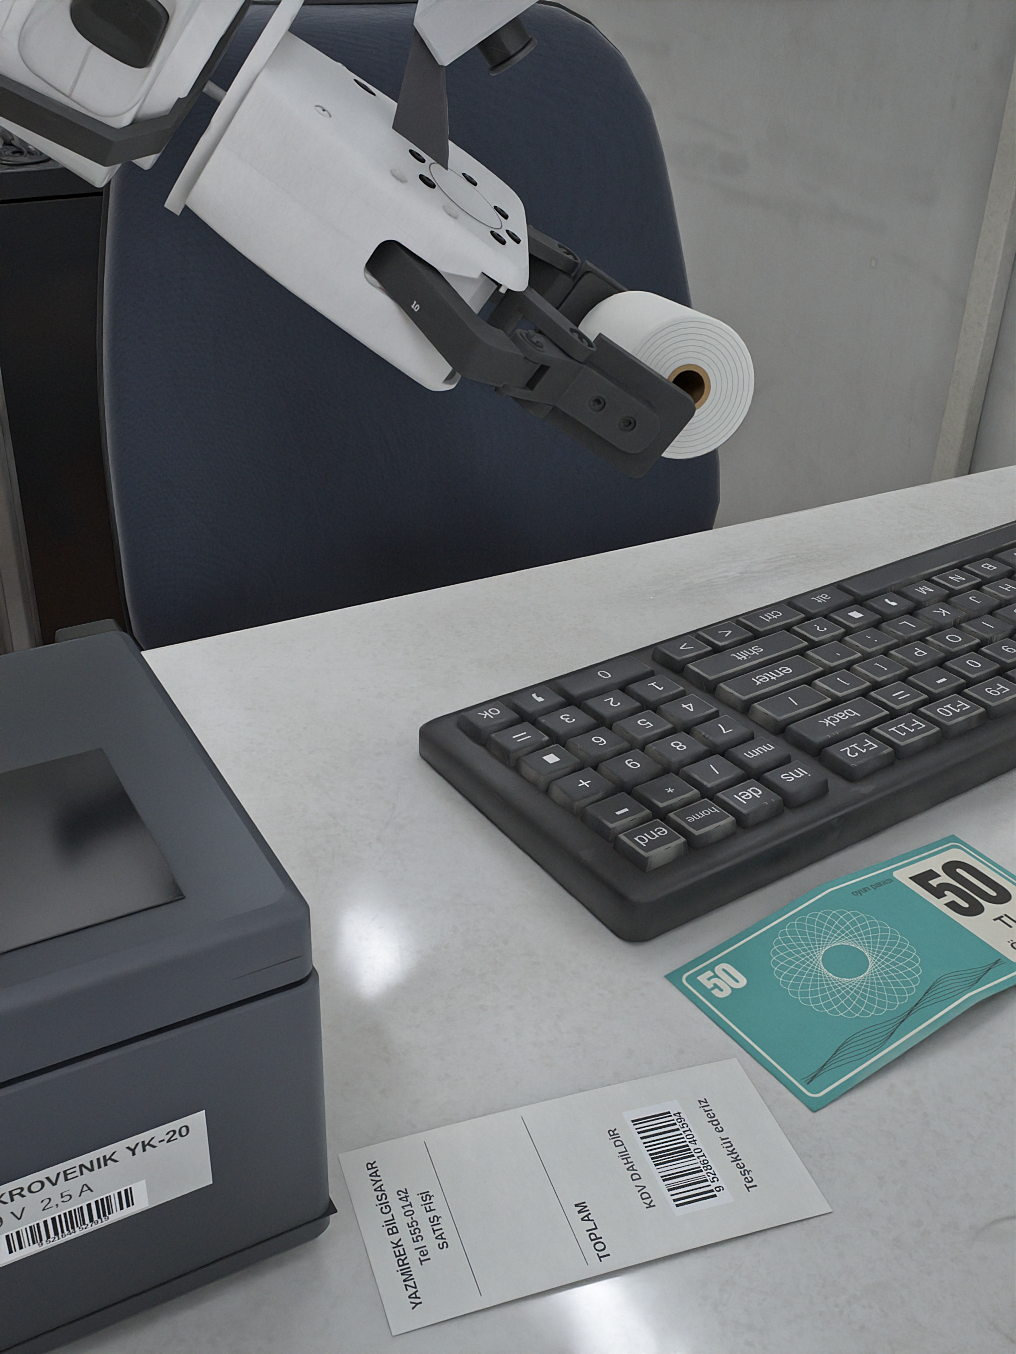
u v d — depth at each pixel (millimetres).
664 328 466
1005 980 456
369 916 480
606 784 508
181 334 855
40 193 1452
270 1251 357
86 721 368
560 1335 352
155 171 820
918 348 1181
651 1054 431
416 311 424
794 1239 378
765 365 1363
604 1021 442
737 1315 359
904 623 616
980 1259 375
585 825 496
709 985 456
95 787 343
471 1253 370
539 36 900
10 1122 297
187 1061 313
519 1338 351
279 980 317
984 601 635
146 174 819
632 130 932
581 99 914
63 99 410
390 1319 354
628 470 476
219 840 328
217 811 337
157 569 870
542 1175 391
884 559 717
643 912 464
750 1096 418
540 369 439
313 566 927
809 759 533
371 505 934
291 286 434
